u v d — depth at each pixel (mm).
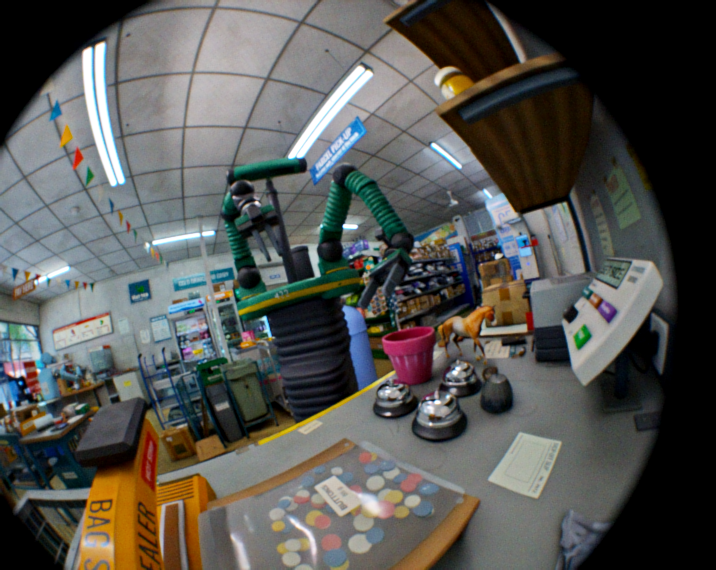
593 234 298
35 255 1126
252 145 1767
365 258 3205
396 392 382
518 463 143
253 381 2019
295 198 3261
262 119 1425
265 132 1622
